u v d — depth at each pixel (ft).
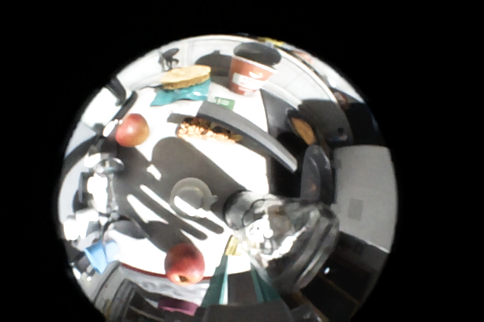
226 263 0.326
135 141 0.236
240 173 0.481
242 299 1.985
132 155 0.307
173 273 0.264
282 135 0.488
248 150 0.470
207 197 0.377
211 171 0.445
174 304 0.443
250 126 0.237
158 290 0.474
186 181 0.346
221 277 0.236
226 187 0.476
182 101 0.310
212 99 0.346
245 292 2.284
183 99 0.306
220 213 0.491
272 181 0.518
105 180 0.240
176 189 0.341
